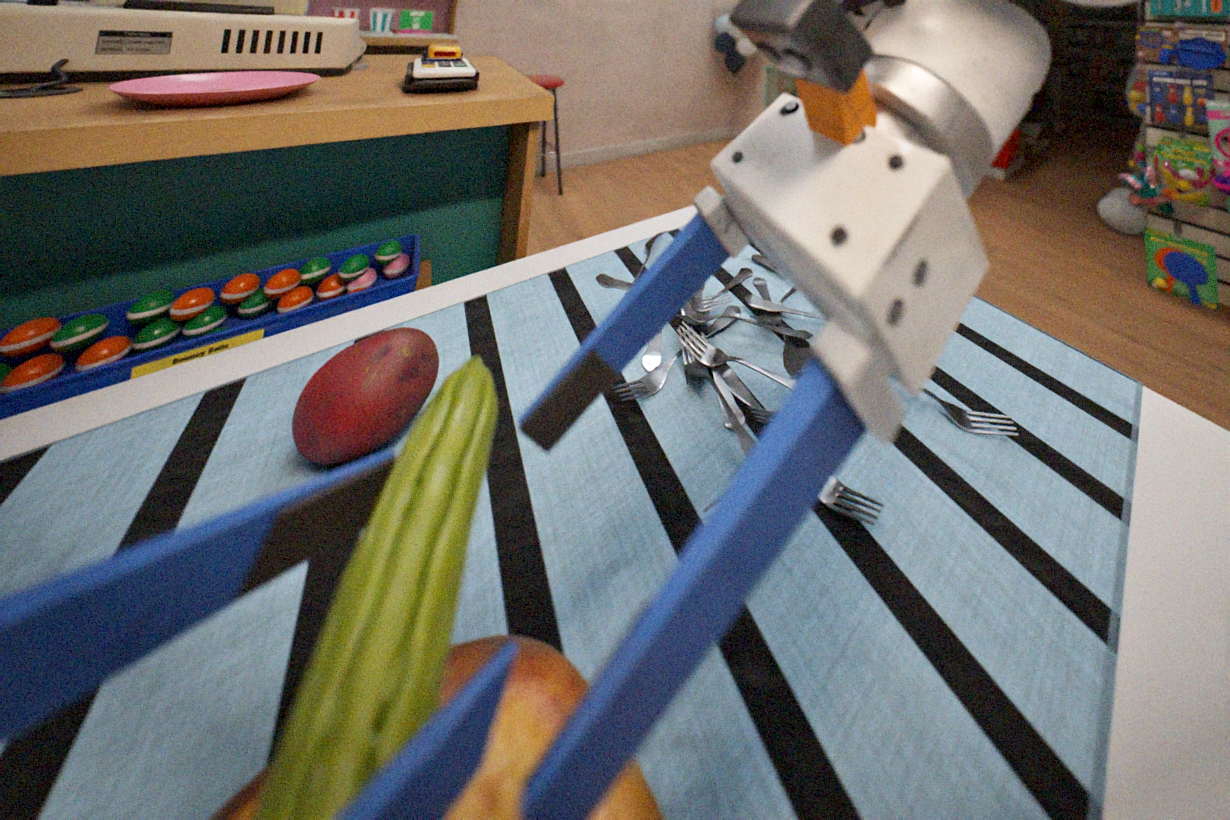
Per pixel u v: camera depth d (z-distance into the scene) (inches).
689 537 9.85
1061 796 6.78
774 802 6.55
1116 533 10.54
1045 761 7.10
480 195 26.29
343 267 20.26
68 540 9.04
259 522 4.40
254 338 16.55
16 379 14.43
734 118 138.56
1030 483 11.60
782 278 20.34
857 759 6.99
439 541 4.66
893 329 4.57
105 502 9.74
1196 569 9.94
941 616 8.80
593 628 8.28
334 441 10.32
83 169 16.71
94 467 10.43
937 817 6.52
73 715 6.89
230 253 19.30
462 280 18.59
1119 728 7.53
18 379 14.45
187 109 16.44
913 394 4.86
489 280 18.72
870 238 4.65
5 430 11.16
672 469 11.32
